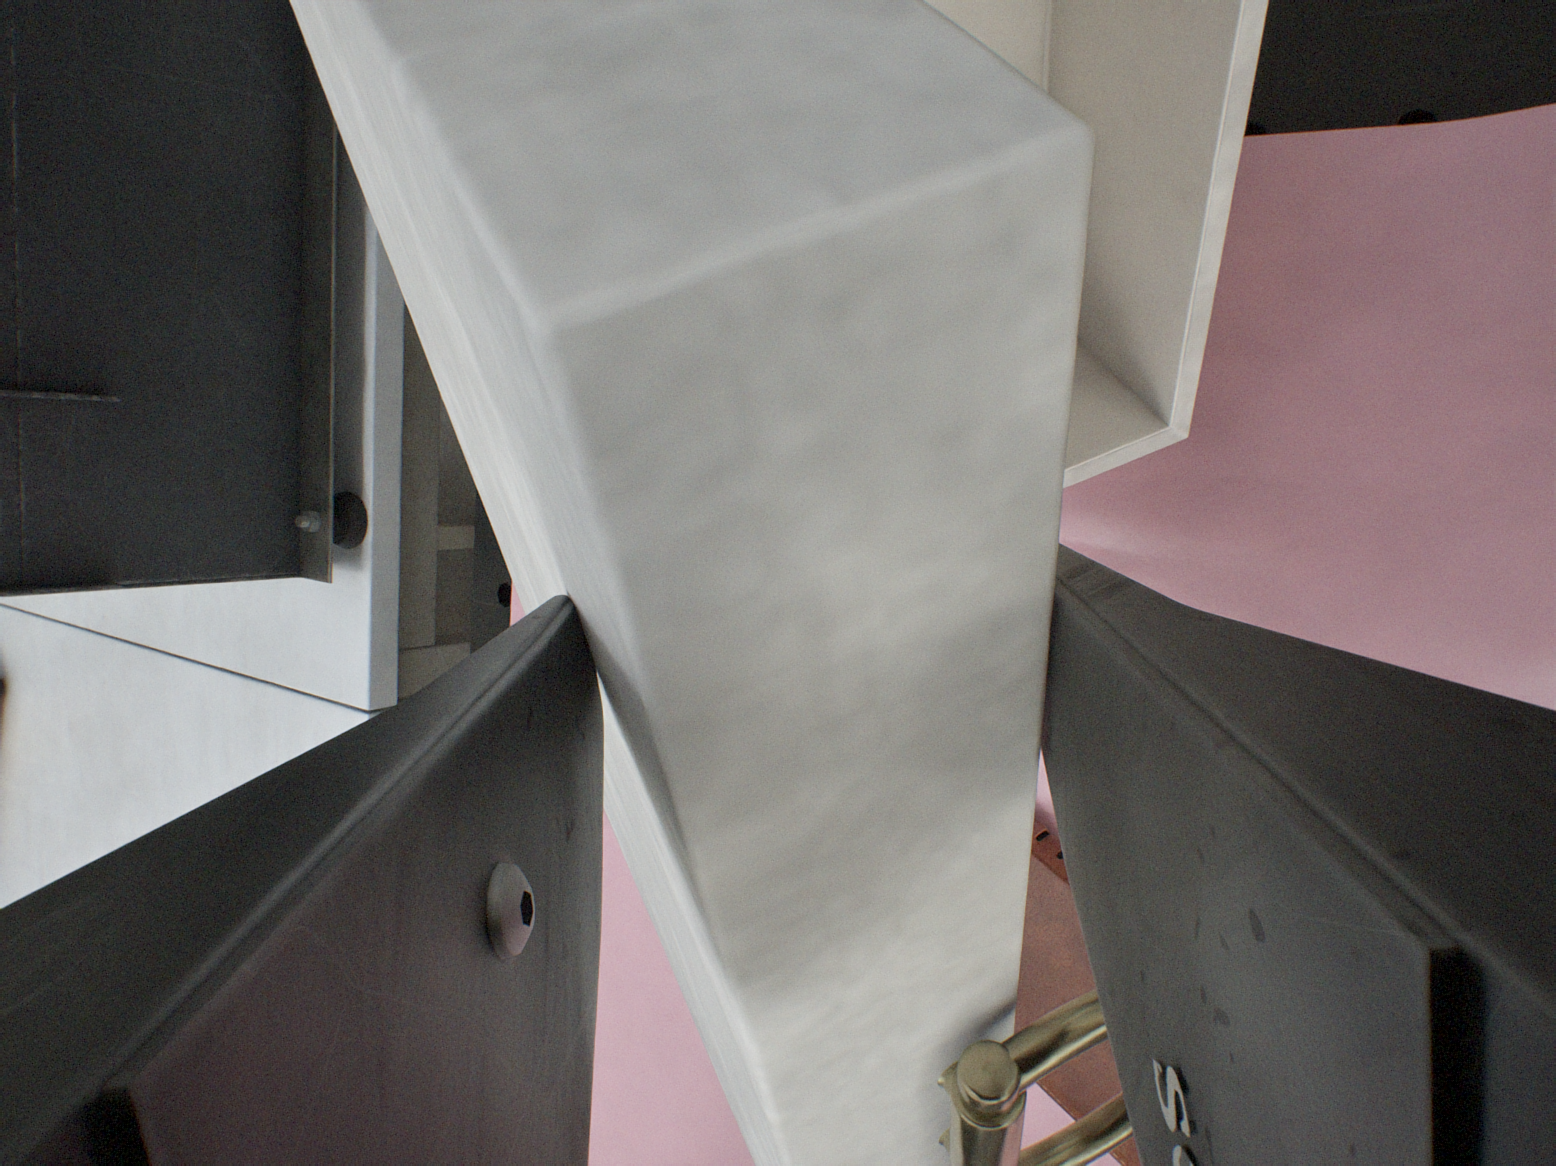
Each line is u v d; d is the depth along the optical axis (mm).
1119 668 76
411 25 79
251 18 786
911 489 76
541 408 68
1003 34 373
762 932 105
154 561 780
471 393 136
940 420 73
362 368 849
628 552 70
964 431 74
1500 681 388
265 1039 53
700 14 76
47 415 720
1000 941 127
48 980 52
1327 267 409
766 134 66
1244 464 429
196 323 782
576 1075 93
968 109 66
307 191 825
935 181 62
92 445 742
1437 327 391
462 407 182
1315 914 51
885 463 73
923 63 70
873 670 87
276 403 832
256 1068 52
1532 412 378
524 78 73
